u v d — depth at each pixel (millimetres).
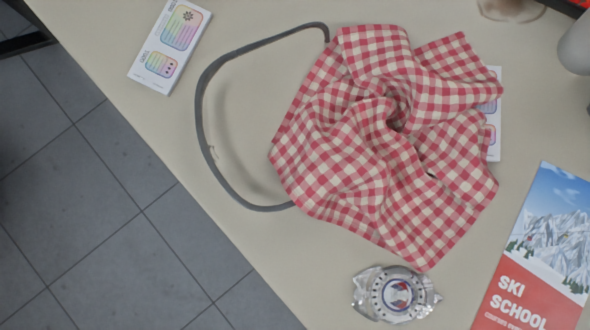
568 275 501
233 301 1214
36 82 1294
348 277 502
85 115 1281
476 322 493
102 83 530
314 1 545
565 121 527
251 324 1206
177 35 528
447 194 500
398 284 496
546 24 543
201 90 485
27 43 1283
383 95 513
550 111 528
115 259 1228
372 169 459
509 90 531
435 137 506
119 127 1277
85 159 1264
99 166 1262
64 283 1219
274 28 540
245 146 521
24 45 1282
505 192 515
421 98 474
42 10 542
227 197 513
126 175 1259
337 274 502
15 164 1262
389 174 477
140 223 1241
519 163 520
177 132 523
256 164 518
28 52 1306
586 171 519
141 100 528
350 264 503
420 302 494
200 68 533
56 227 1239
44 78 1295
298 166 474
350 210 505
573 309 496
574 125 526
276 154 504
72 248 1231
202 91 488
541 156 521
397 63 476
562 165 520
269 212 511
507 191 515
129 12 542
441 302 498
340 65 532
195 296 1216
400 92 517
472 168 468
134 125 524
